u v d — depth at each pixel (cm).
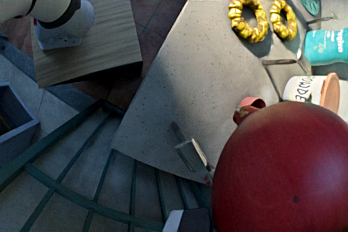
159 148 26.6
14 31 87.4
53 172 29.0
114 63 43.8
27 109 91.6
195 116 26.5
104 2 41.5
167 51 25.0
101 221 23.7
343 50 14.7
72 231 17.4
